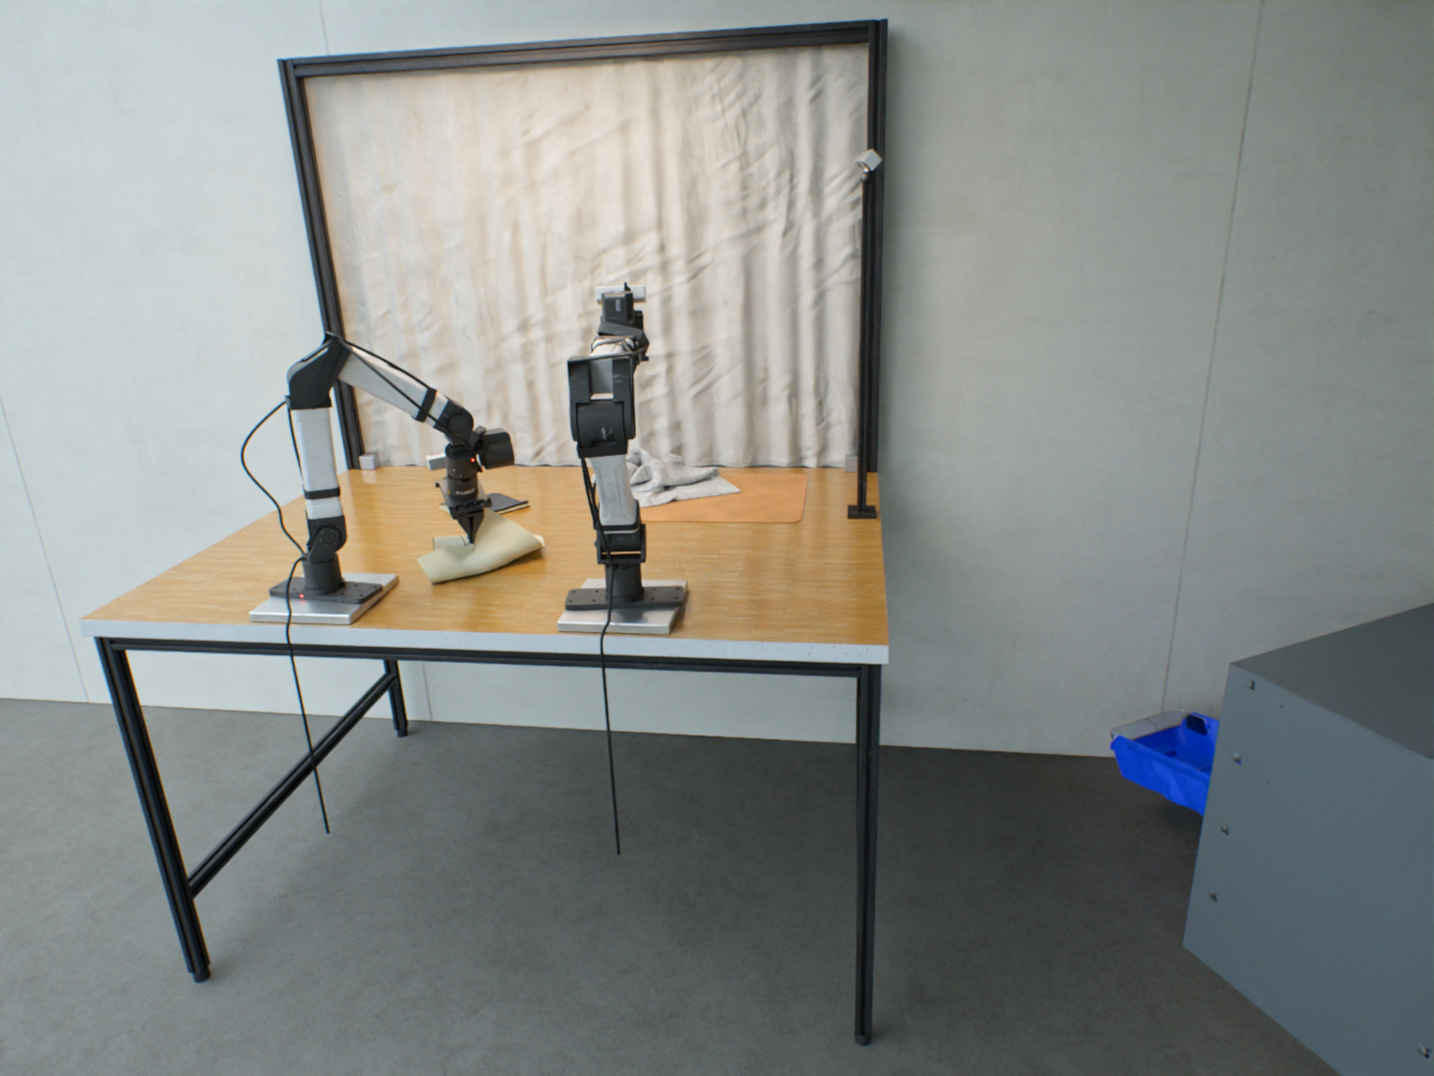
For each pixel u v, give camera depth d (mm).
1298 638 2418
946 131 2151
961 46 2089
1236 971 1853
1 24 2409
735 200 2241
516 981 1948
